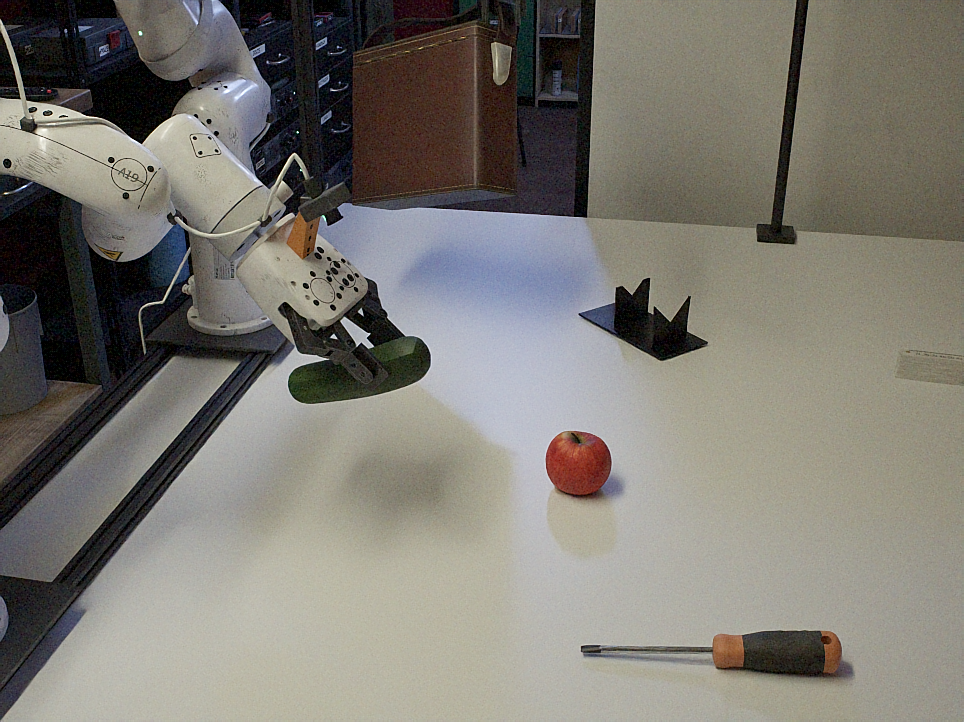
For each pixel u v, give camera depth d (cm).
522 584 102.2
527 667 92.3
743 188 197.8
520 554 106.3
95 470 120.4
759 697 88.8
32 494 115.3
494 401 133.6
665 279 167.3
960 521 110.3
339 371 105.9
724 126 193.6
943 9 178.1
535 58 569.5
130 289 329.6
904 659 92.5
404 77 145.2
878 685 89.8
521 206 431.0
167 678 91.4
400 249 179.5
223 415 130.3
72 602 99.9
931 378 136.7
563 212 424.3
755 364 141.7
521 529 109.9
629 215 204.3
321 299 101.8
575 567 104.4
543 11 563.1
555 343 147.8
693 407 131.8
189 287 151.0
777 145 193.2
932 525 109.7
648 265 172.4
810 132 191.1
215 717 87.4
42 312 315.1
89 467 120.9
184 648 94.7
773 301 159.6
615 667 92.2
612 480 117.7
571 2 570.5
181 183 100.9
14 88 233.9
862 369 140.2
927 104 185.1
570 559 105.5
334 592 101.3
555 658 93.2
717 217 201.1
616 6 188.3
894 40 181.7
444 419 129.8
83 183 92.2
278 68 353.4
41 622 93.7
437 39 141.1
